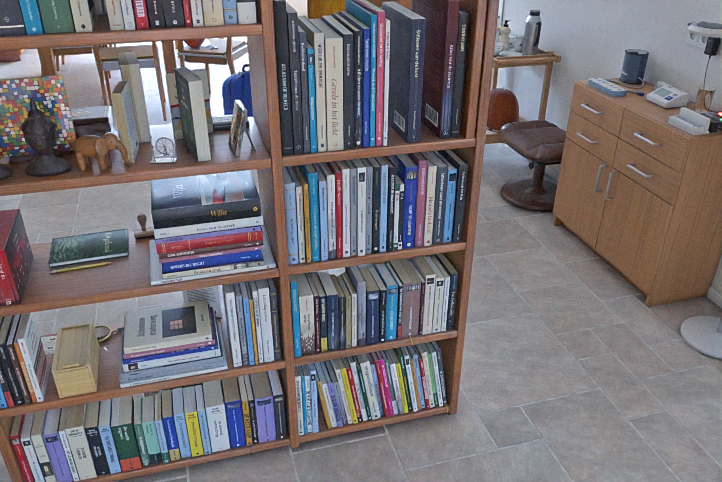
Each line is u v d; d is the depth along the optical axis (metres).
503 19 4.416
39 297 1.674
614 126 2.897
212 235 1.707
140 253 1.868
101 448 1.941
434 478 2.060
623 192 2.898
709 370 2.511
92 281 1.740
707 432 2.233
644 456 2.141
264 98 1.605
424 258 2.054
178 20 1.434
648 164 2.716
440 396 2.231
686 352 2.605
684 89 2.922
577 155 3.202
